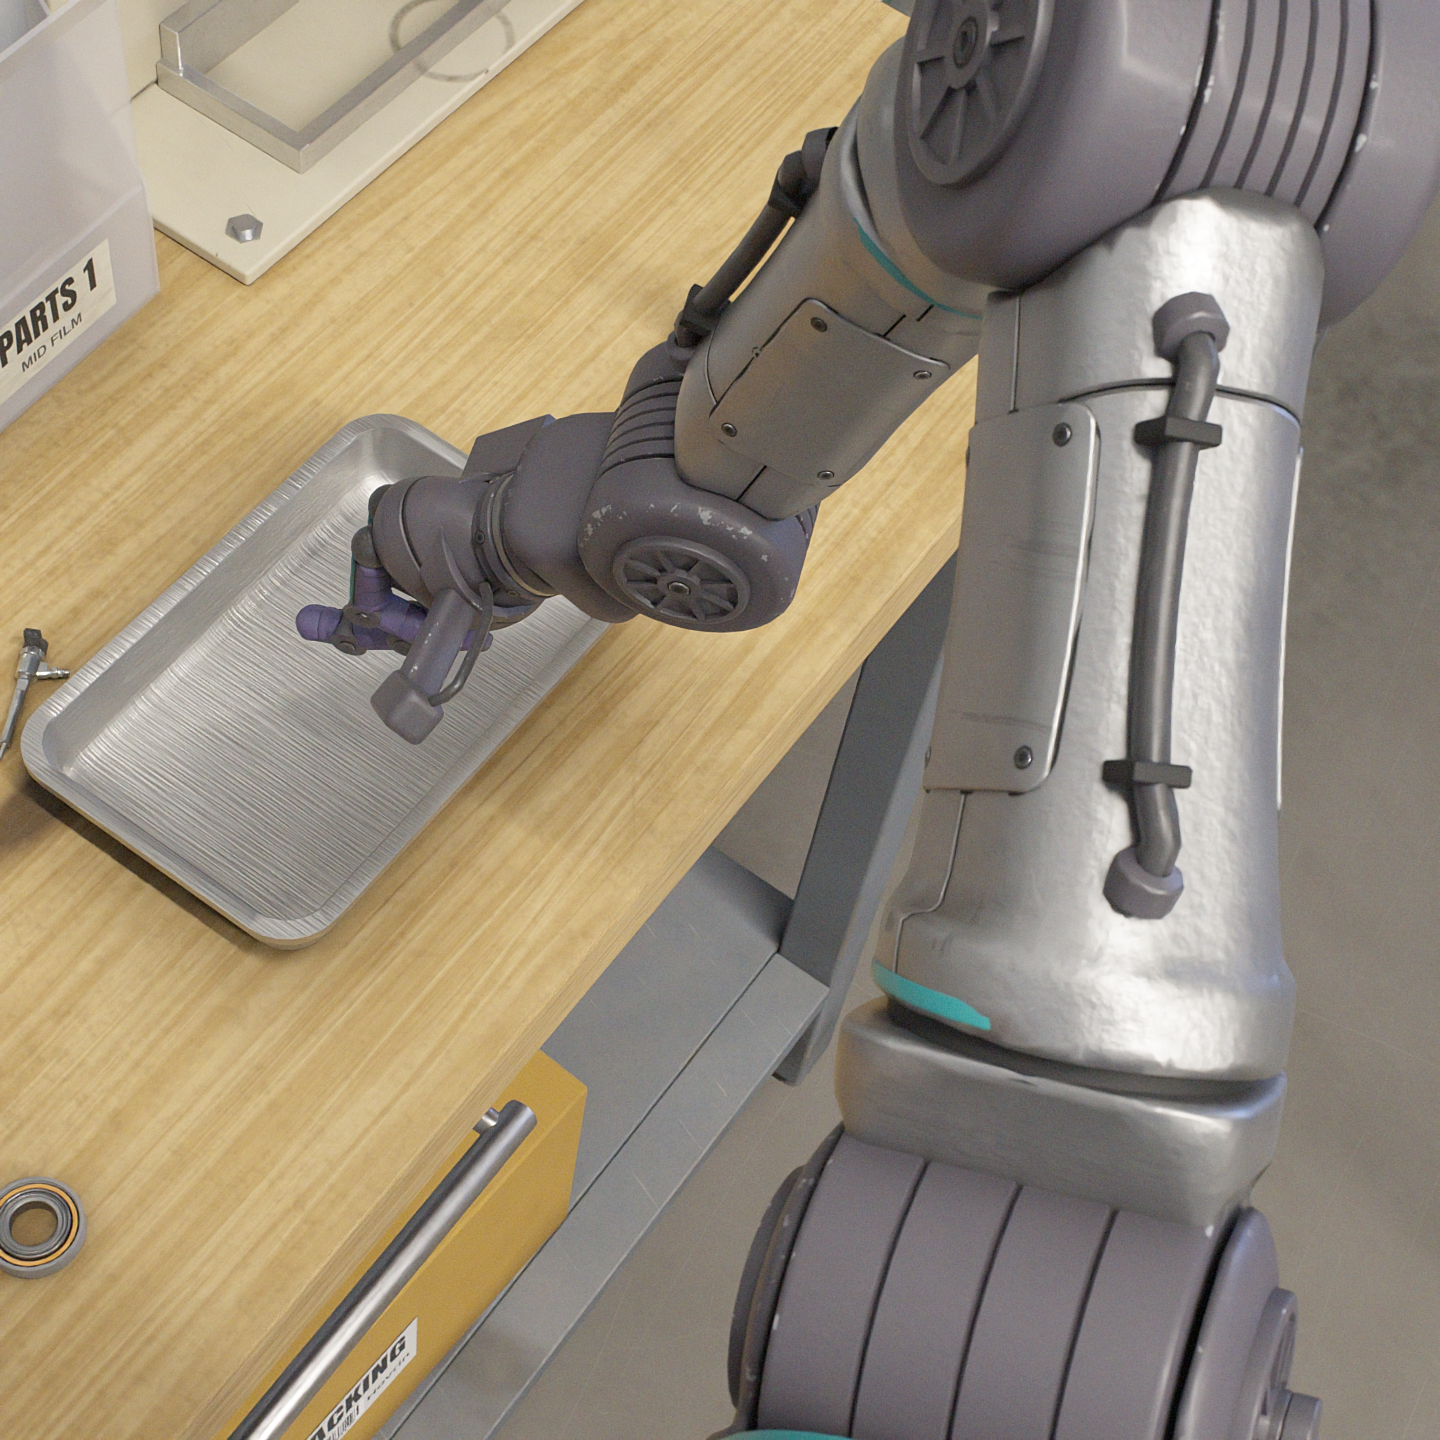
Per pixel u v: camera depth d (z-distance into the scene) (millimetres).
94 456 920
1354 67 426
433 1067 801
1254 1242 432
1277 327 431
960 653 452
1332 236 438
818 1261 428
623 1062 1595
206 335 958
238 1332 746
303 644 880
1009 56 431
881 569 934
